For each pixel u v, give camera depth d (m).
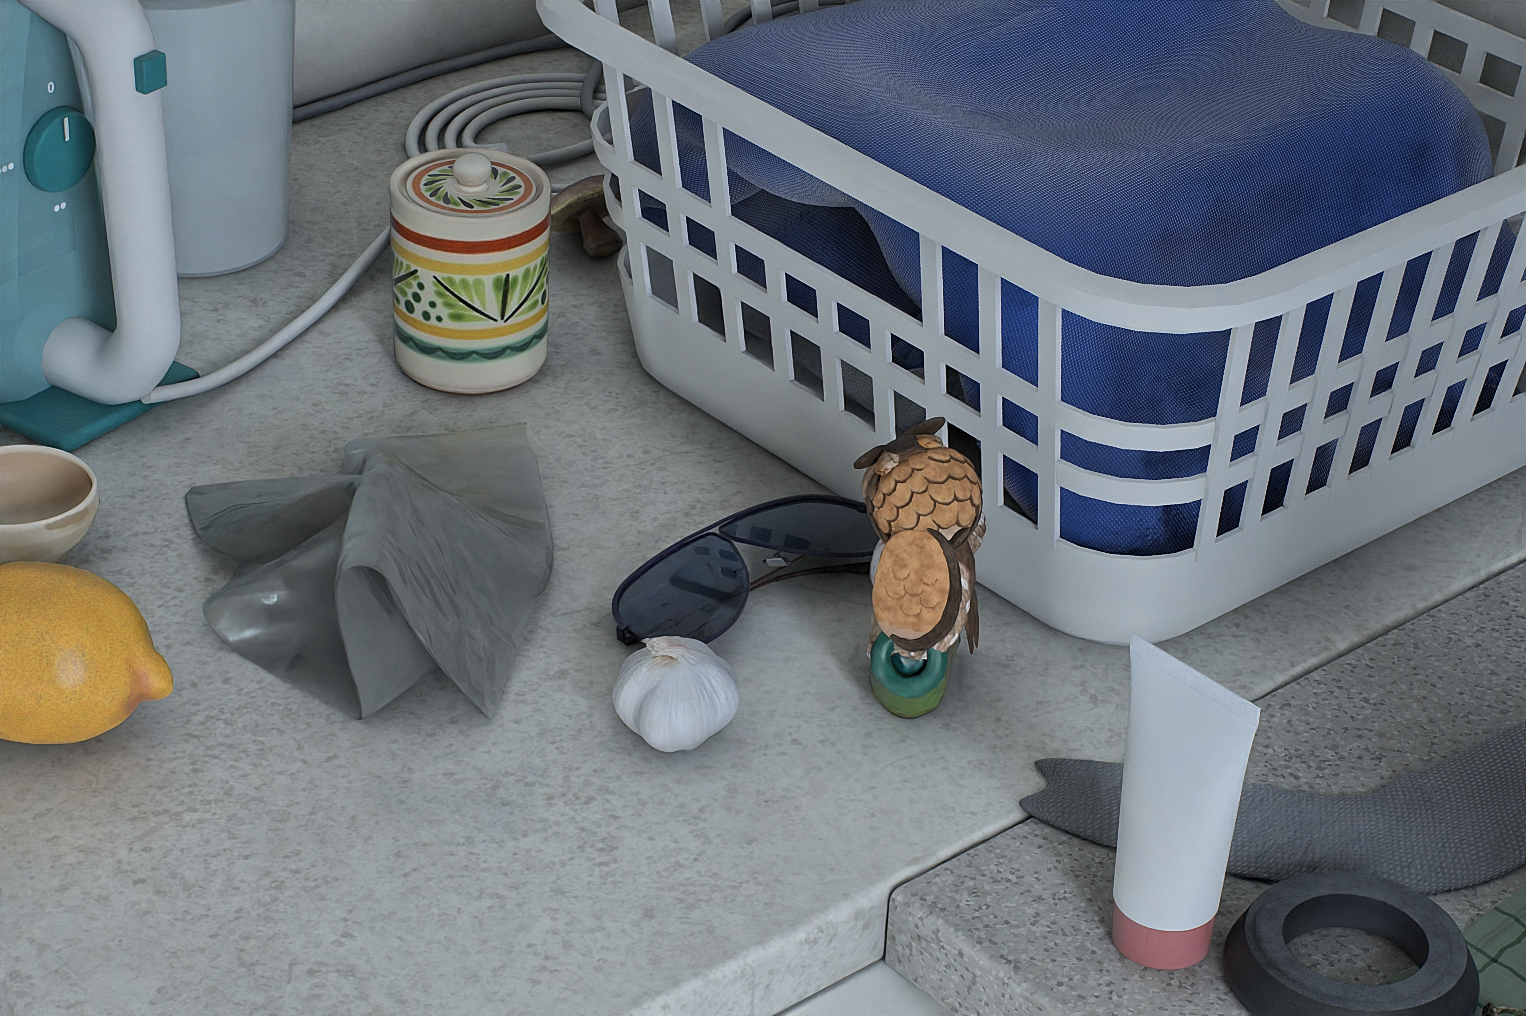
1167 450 1.398
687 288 1.589
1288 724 1.437
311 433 1.608
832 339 1.512
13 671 1.347
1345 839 1.364
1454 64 1.819
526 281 1.620
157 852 1.333
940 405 1.470
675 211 1.566
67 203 1.584
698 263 1.571
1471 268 1.464
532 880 1.327
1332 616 1.509
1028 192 1.486
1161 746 1.262
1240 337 1.363
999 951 1.301
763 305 1.544
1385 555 1.553
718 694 1.386
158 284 1.551
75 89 1.562
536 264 1.622
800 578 1.518
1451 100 1.600
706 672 1.385
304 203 1.809
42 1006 1.253
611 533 1.544
